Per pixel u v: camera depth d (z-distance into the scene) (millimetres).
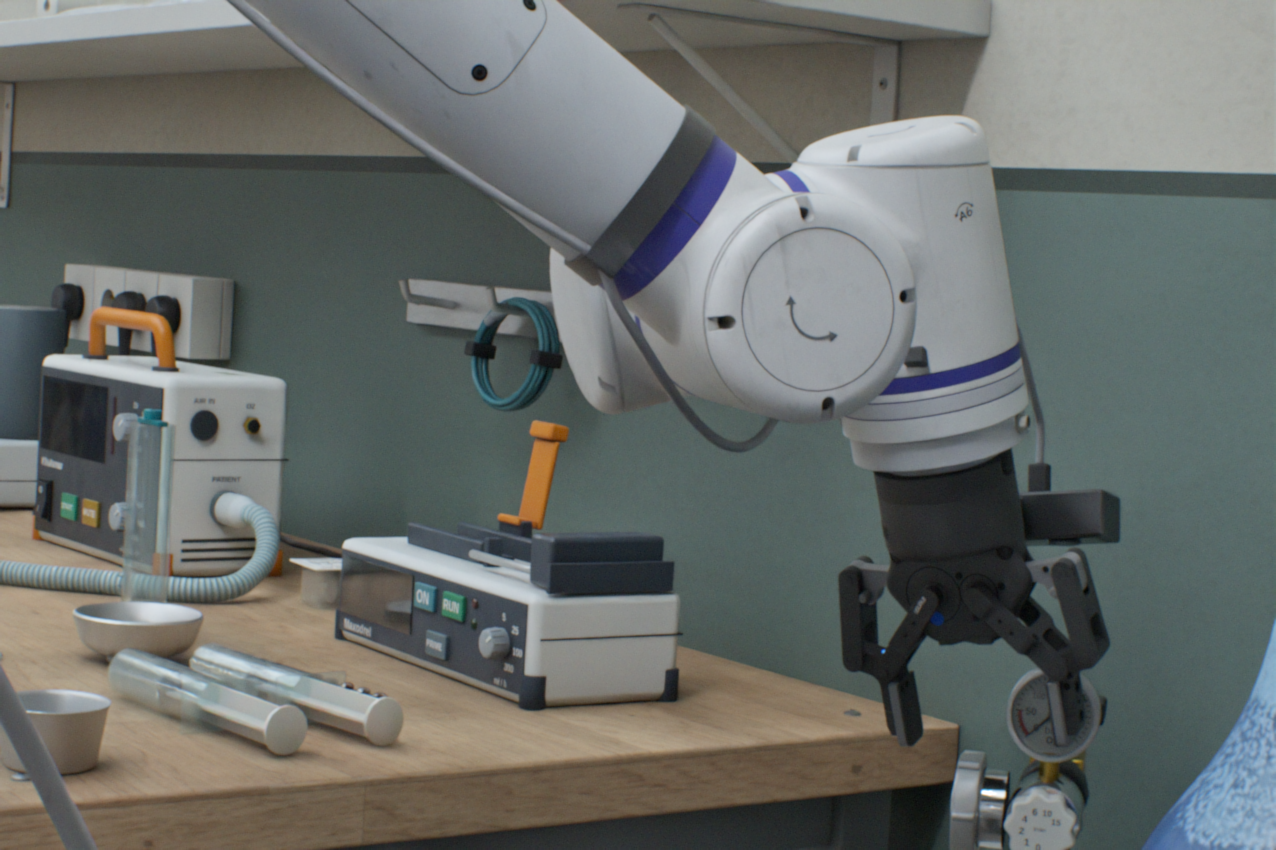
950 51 1648
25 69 2719
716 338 1044
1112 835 1520
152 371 2077
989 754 1610
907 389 1236
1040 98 1579
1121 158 1521
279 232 2430
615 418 1960
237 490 2076
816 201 1050
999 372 1245
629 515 1943
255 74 2477
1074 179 1553
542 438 1806
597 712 1591
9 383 2436
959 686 1635
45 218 2920
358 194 2302
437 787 1388
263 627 1836
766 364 1047
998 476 1266
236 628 1823
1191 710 1470
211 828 1304
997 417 1246
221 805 1306
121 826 1272
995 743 1606
